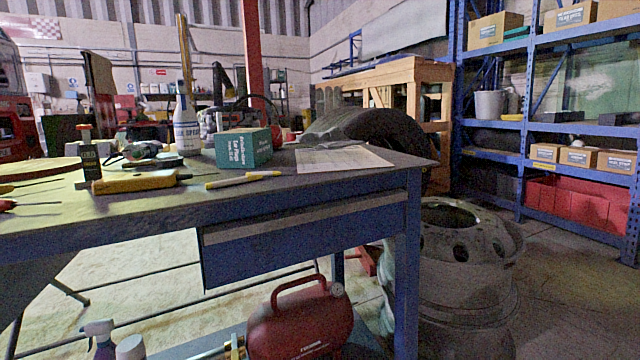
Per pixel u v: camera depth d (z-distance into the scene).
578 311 1.264
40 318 1.322
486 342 0.930
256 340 0.779
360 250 1.708
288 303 0.865
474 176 2.590
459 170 2.739
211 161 0.737
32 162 0.730
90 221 0.369
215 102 4.405
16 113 3.425
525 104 2.053
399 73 2.511
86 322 1.288
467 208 1.189
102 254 1.892
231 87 4.980
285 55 8.113
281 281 1.544
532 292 1.396
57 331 1.240
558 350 1.073
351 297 1.400
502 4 2.691
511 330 1.172
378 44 3.763
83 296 1.359
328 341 0.836
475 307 0.916
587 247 1.795
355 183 0.584
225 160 0.637
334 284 0.927
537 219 2.229
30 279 0.474
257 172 0.556
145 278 1.609
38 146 3.800
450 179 2.857
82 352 1.128
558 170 1.890
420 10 2.947
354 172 0.574
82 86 6.200
